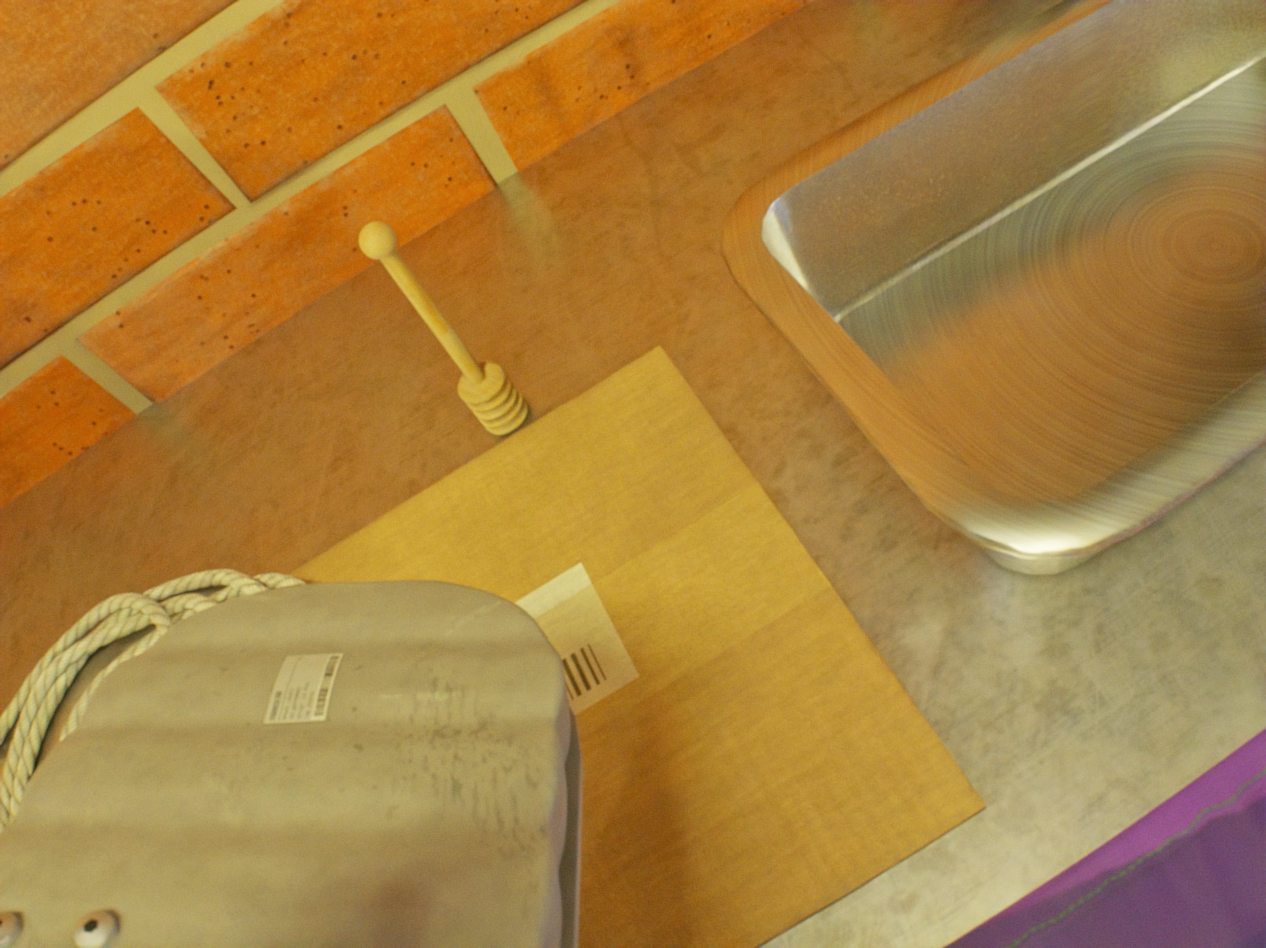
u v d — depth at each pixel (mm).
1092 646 262
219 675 169
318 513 393
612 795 281
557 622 321
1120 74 335
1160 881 222
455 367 413
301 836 134
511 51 432
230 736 154
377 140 434
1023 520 222
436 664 171
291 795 141
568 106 464
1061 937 224
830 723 271
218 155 402
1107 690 254
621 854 270
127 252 414
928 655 277
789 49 461
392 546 363
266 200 430
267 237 440
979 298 336
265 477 416
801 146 418
